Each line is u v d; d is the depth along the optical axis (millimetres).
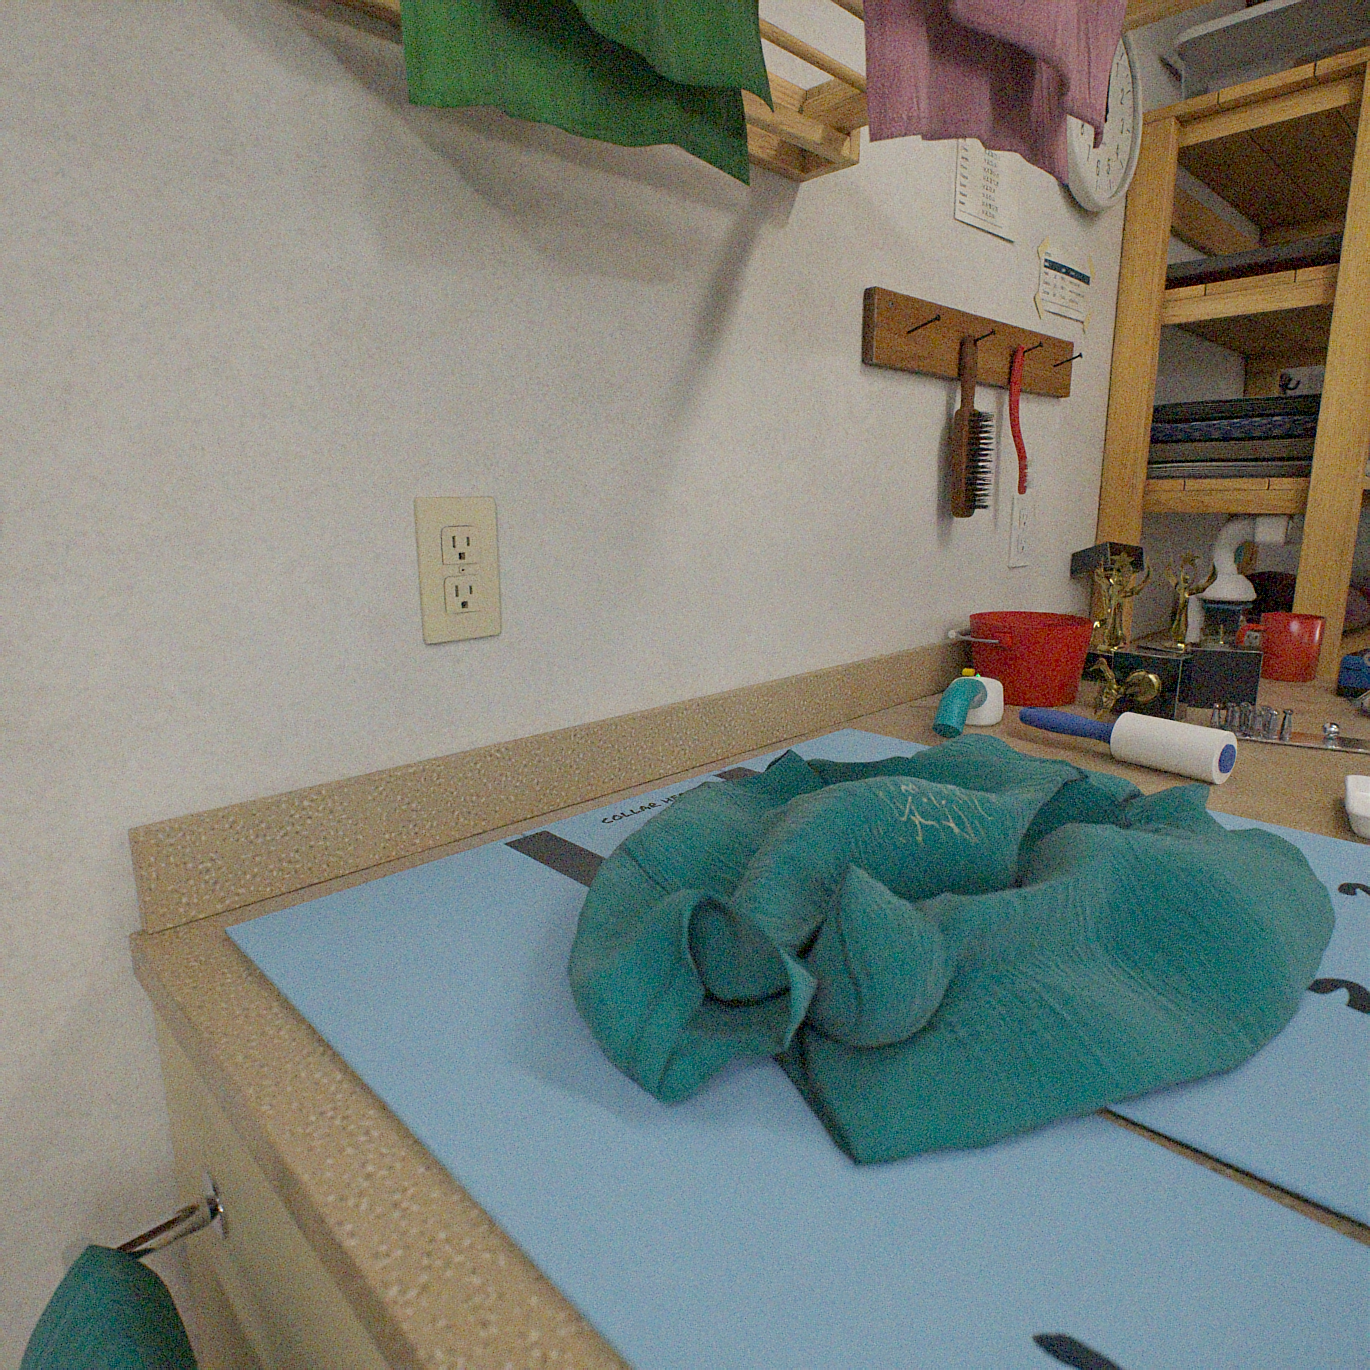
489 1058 427
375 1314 314
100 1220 582
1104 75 603
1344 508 1330
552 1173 355
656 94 562
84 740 537
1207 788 617
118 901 563
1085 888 447
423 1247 327
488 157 668
